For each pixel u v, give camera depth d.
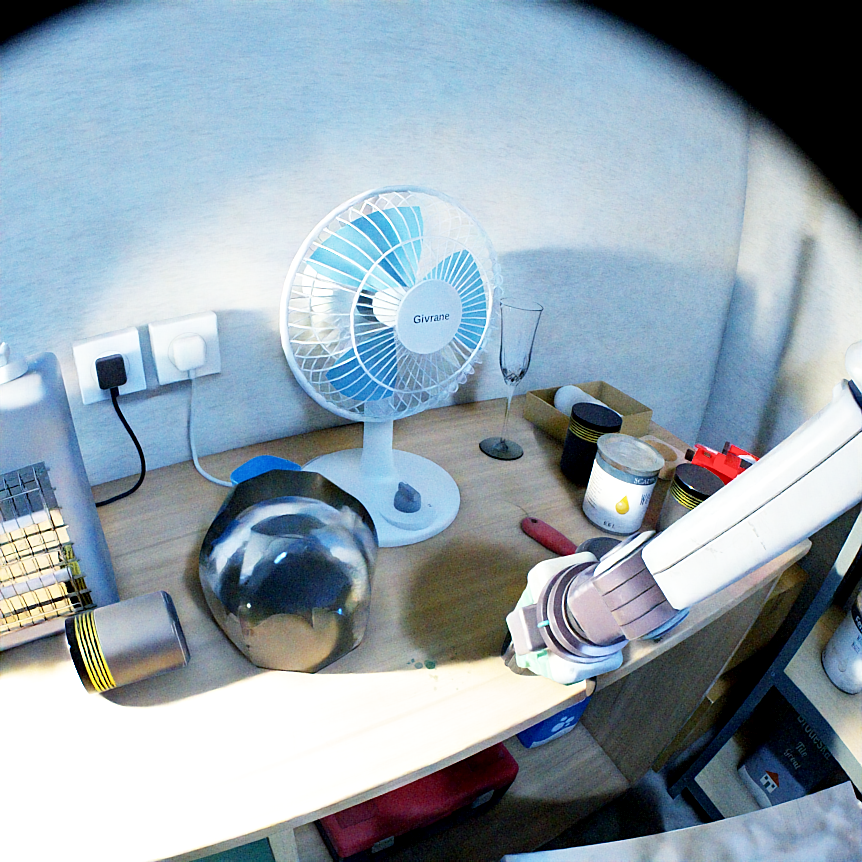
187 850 0.397
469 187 0.697
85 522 0.485
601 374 1.053
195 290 0.665
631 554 0.264
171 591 0.614
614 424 0.707
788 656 0.862
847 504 0.150
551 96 0.610
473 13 0.476
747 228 0.910
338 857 1.014
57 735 0.470
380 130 0.595
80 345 0.617
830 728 0.764
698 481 0.607
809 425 0.158
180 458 0.816
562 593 0.352
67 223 0.533
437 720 0.490
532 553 0.658
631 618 0.269
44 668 0.529
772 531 0.183
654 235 0.865
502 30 0.505
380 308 0.485
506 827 1.153
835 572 0.723
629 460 0.640
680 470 0.624
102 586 0.533
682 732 1.205
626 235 0.845
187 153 0.534
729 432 1.238
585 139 0.682
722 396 1.220
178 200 0.574
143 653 0.479
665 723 1.061
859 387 0.132
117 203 0.544
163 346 0.666
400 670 0.533
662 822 1.208
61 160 0.473
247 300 0.703
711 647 0.906
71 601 0.526
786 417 1.045
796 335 0.925
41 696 0.502
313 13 0.435
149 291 0.640
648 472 0.613
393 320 0.499
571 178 0.731
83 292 0.602
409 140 0.617
